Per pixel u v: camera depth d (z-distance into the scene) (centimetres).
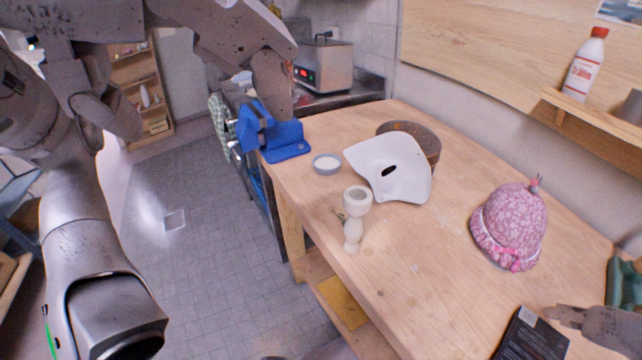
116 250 13.1
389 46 88.1
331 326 106.5
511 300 29.4
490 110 61.4
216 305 113.1
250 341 98.8
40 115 8.5
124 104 10.6
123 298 10.7
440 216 46.3
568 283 28.7
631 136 21.8
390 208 48.7
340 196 51.9
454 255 38.6
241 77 112.7
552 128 43.0
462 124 73.7
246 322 107.0
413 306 32.1
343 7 100.5
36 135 8.9
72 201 11.6
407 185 47.8
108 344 7.7
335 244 42.3
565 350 19.0
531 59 41.5
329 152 65.1
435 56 70.3
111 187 192.9
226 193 185.0
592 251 32.7
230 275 129.0
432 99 81.8
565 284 28.8
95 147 16.5
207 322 104.4
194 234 151.9
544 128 46.3
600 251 32.2
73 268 9.2
